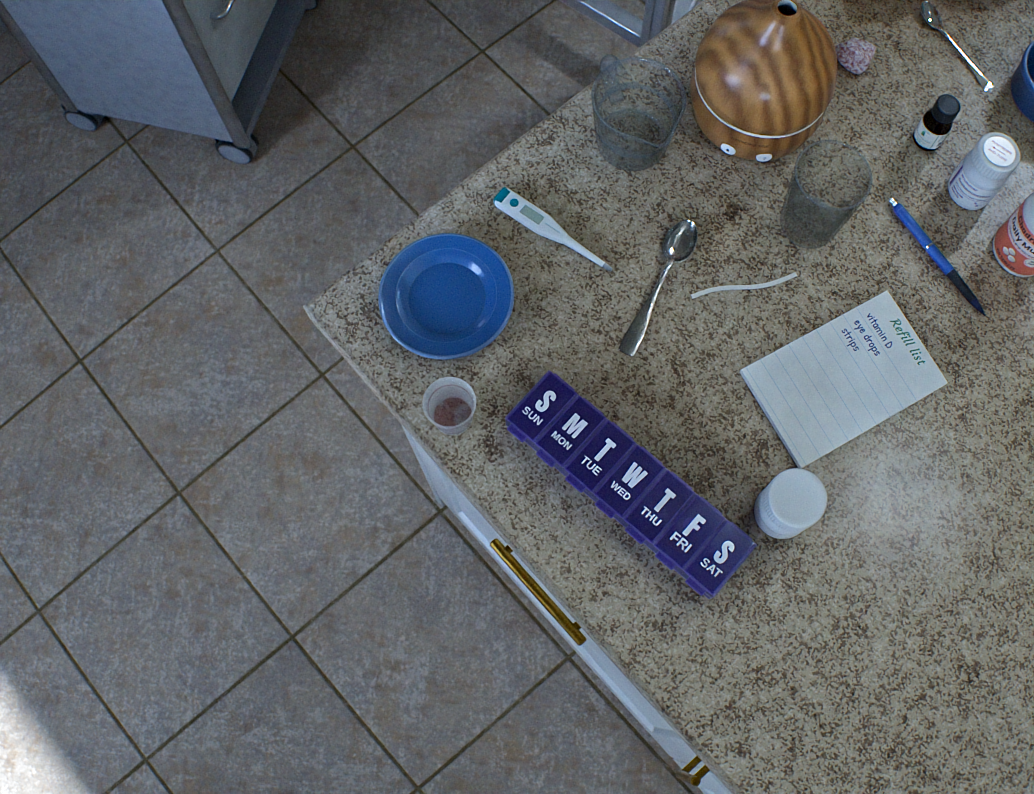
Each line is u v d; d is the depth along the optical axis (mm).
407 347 914
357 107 2044
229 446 1849
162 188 2000
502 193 962
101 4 1558
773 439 903
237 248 1960
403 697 1723
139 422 1864
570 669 1734
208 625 1759
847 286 943
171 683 1730
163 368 1893
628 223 962
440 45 2084
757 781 821
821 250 953
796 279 945
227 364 1894
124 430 1860
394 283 932
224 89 1742
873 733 830
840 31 1024
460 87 2055
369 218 1974
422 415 912
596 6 1946
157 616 1763
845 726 832
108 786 1679
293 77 2067
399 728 1708
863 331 922
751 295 941
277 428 1858
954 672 843
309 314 949
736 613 860
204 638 1752
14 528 1809
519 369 923
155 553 1795
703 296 941
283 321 1916
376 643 1749
